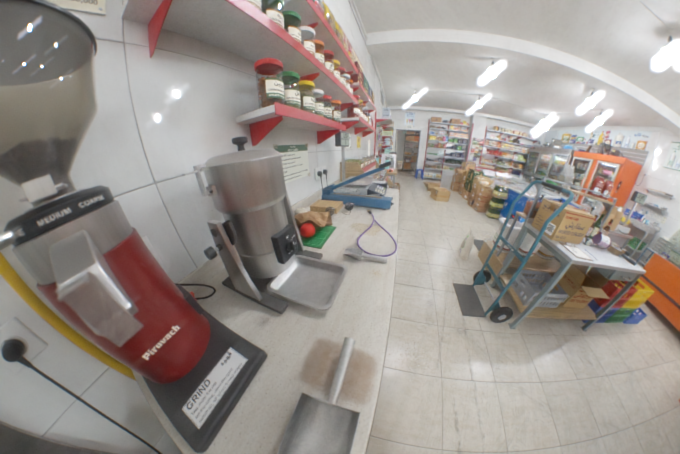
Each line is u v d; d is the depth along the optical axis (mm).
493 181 3016
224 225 281
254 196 277
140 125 195
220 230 261
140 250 145
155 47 140
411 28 1333
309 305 341
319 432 152
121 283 108
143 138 209
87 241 68
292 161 779
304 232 601
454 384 693
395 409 631
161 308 156
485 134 4730
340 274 458
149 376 128
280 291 374
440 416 558
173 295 188
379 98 3242
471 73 2124
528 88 1875
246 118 413
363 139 2213
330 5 679
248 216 294
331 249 580
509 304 1114
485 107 3751
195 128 318
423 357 881
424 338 1001
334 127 771
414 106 5183
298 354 263
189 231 362
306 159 901
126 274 115
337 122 866
